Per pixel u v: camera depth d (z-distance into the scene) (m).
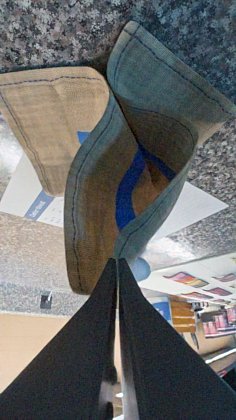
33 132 0.136
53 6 0.082
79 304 0.678
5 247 0.315
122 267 0.082
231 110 0.118
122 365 0.067
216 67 0.105
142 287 0.606
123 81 0.108
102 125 0.101
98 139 0.105
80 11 0.084
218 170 0.177
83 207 0.107
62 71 0.104
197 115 0.123
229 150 0.157
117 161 0.124
